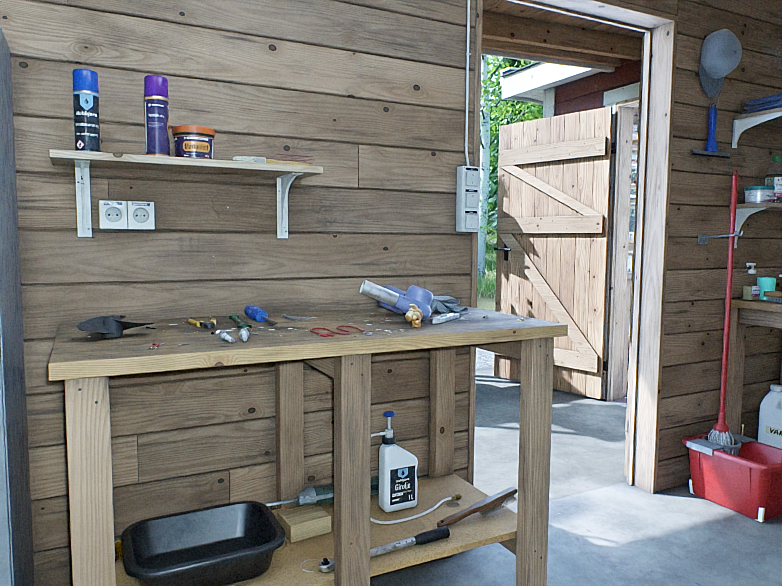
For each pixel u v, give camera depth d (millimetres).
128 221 1563
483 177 13877
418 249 2008
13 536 1184
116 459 1635
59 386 1559
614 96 4008
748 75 2704
